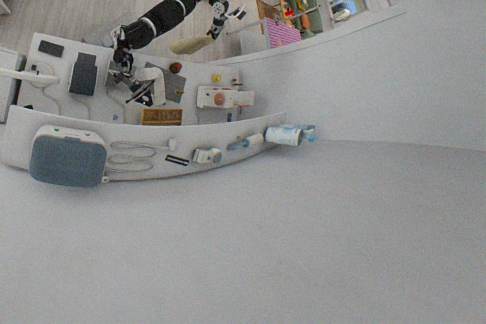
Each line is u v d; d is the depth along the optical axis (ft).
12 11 5.857
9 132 1.395
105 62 3.450
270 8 8.979
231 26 7.574
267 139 1.676
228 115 3.472
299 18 7.624
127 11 6.697
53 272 0.247
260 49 6.602
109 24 4.718
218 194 0.981
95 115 3.055
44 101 2.976
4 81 2.670
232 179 1.202
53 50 3.309
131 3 6.850
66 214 0.802
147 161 1.505
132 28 2.147
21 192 0.944
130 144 1.563
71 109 3.018
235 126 1.805
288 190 0.552
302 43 2.406
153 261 0.343
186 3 2.431
